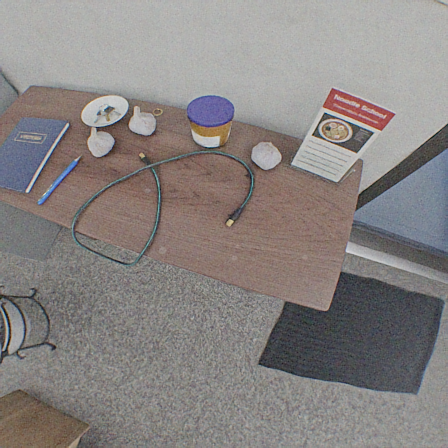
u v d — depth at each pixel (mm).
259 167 518
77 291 1186
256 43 379
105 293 1187
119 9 363
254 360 1094
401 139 469
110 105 564
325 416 990
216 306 1179
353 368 1067
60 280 1201
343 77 387
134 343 1111
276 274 447
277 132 549
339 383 1048
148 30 403
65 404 986
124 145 533
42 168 512
